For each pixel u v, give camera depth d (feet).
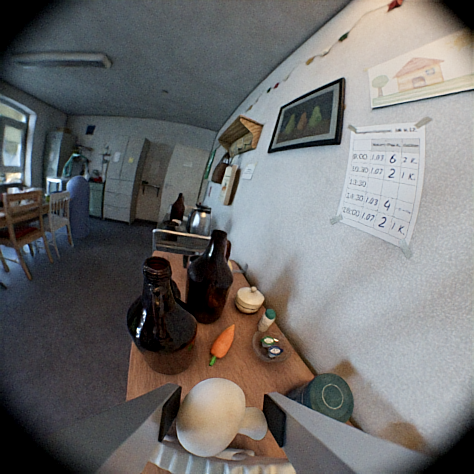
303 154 1.506
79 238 4.380
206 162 9.727
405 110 0.348
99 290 2.935
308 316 1.113
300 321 1.177
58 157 3.667
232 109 5.885
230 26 1.071
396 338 0.362
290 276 1.472
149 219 10.300
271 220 1.970
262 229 2.140
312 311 1.093
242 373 0.732
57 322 1.104
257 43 1.537
